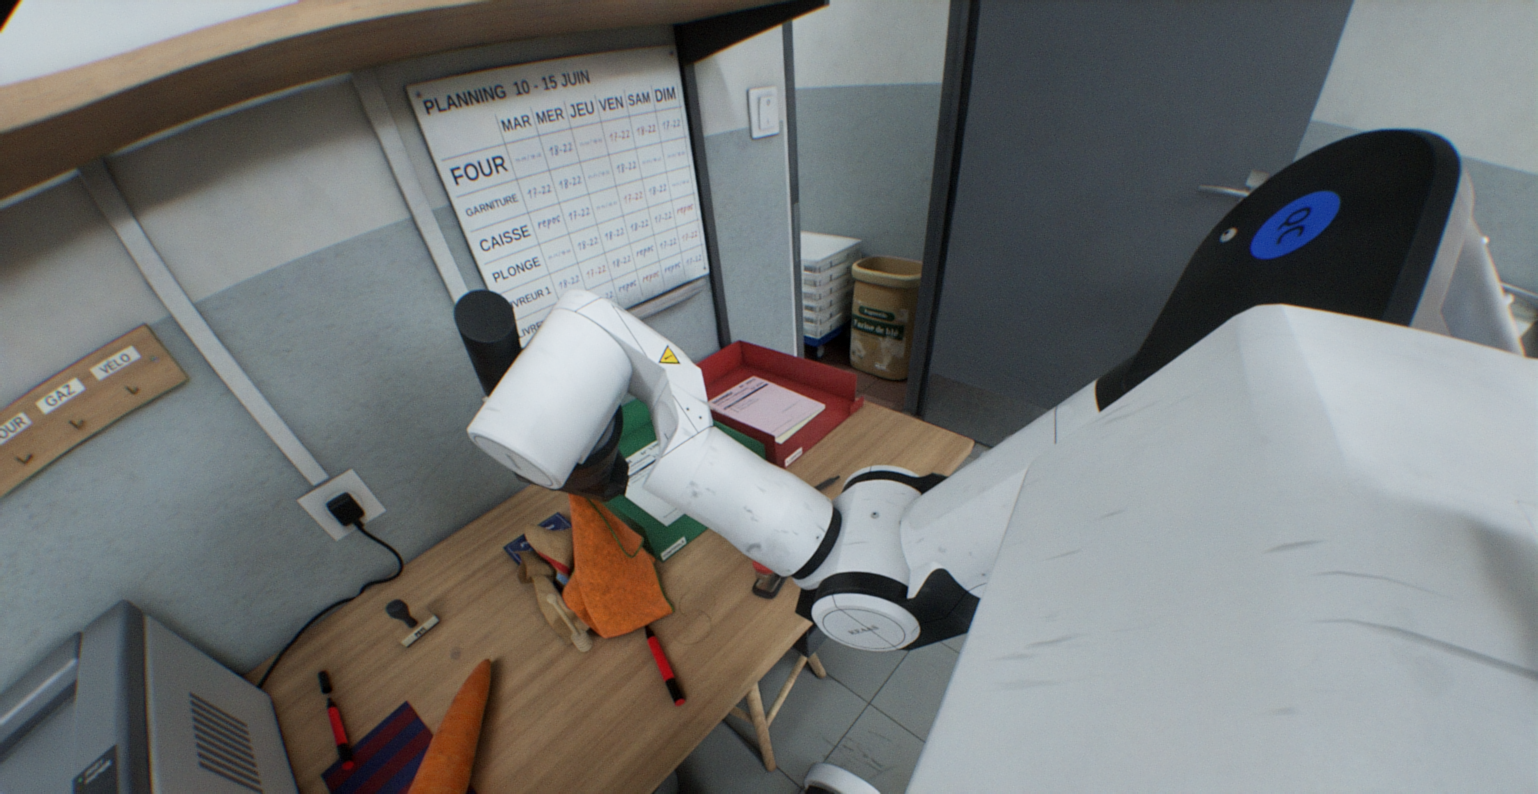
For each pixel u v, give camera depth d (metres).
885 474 0.368
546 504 0.840
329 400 0.595
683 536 0.727
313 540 0.651
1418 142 0.109
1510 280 0.839
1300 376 0.077
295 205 0.477
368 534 0.691
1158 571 0.071
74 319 0.364
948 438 0.870
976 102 1.335
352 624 0.690
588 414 0.299
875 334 2.380
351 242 0.536
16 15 0.160
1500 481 0.053
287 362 0.541
